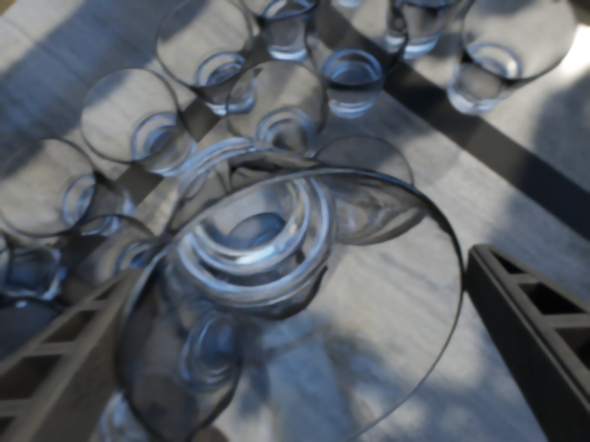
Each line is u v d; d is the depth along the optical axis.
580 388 0.059
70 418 0.071
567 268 0.363
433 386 0.355
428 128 0.397
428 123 0.398
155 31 0.446
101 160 0.424
